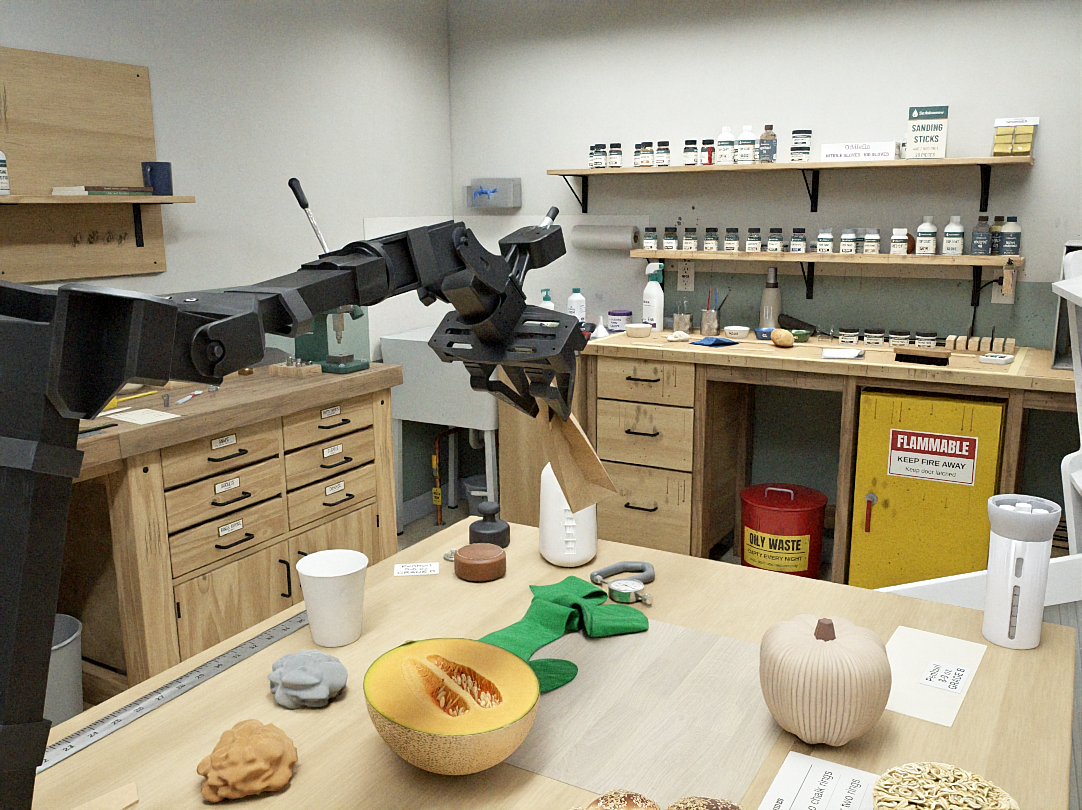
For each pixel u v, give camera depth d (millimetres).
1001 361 2849
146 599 2228
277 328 557
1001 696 945
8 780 421
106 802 783
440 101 4110
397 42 3824
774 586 1220
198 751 861
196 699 952
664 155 3523
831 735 833
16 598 419
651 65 3681
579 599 1103
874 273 3410
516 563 1305
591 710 924
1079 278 1615
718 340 3239
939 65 3181
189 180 3014
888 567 3017
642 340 3419
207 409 2315
